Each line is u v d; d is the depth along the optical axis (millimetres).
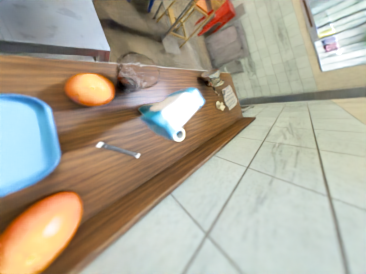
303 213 141
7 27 227
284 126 427
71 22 297
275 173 212
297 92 1396
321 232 122
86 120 196
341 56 2102
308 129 368
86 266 125
